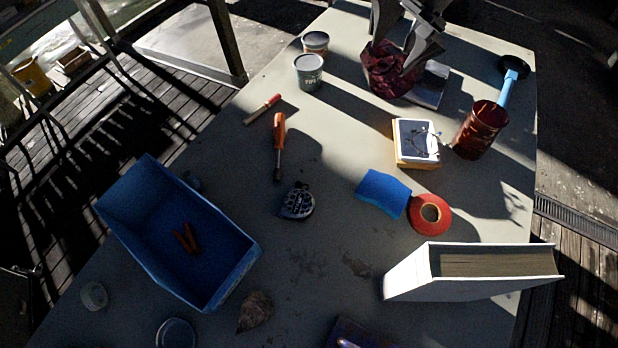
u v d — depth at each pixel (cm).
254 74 213.5
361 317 40.7
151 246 49.5
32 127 208.4
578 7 274.8
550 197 134.4
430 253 24.0
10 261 135.1
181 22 283.2
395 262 45.1
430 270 23.0
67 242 141.6
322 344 38.9
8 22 146.8
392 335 38.7
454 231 47.1
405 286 29.5
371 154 58.2
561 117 167.3
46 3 151.4
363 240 47.8
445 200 50.7
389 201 48.8
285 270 45.9
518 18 250.2
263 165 58.7
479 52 77.3
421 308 40.5
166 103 203.4
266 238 49.5
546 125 164.1
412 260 27.9
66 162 178.6
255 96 71.6
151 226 51.9
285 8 277.3
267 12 275.1
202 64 229.0
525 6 268.2
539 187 138.7
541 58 207.9
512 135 58.2
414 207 48.5
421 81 67.3
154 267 38.8
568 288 106.0
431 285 25.0
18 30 142.9
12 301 99.7
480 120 46.7
